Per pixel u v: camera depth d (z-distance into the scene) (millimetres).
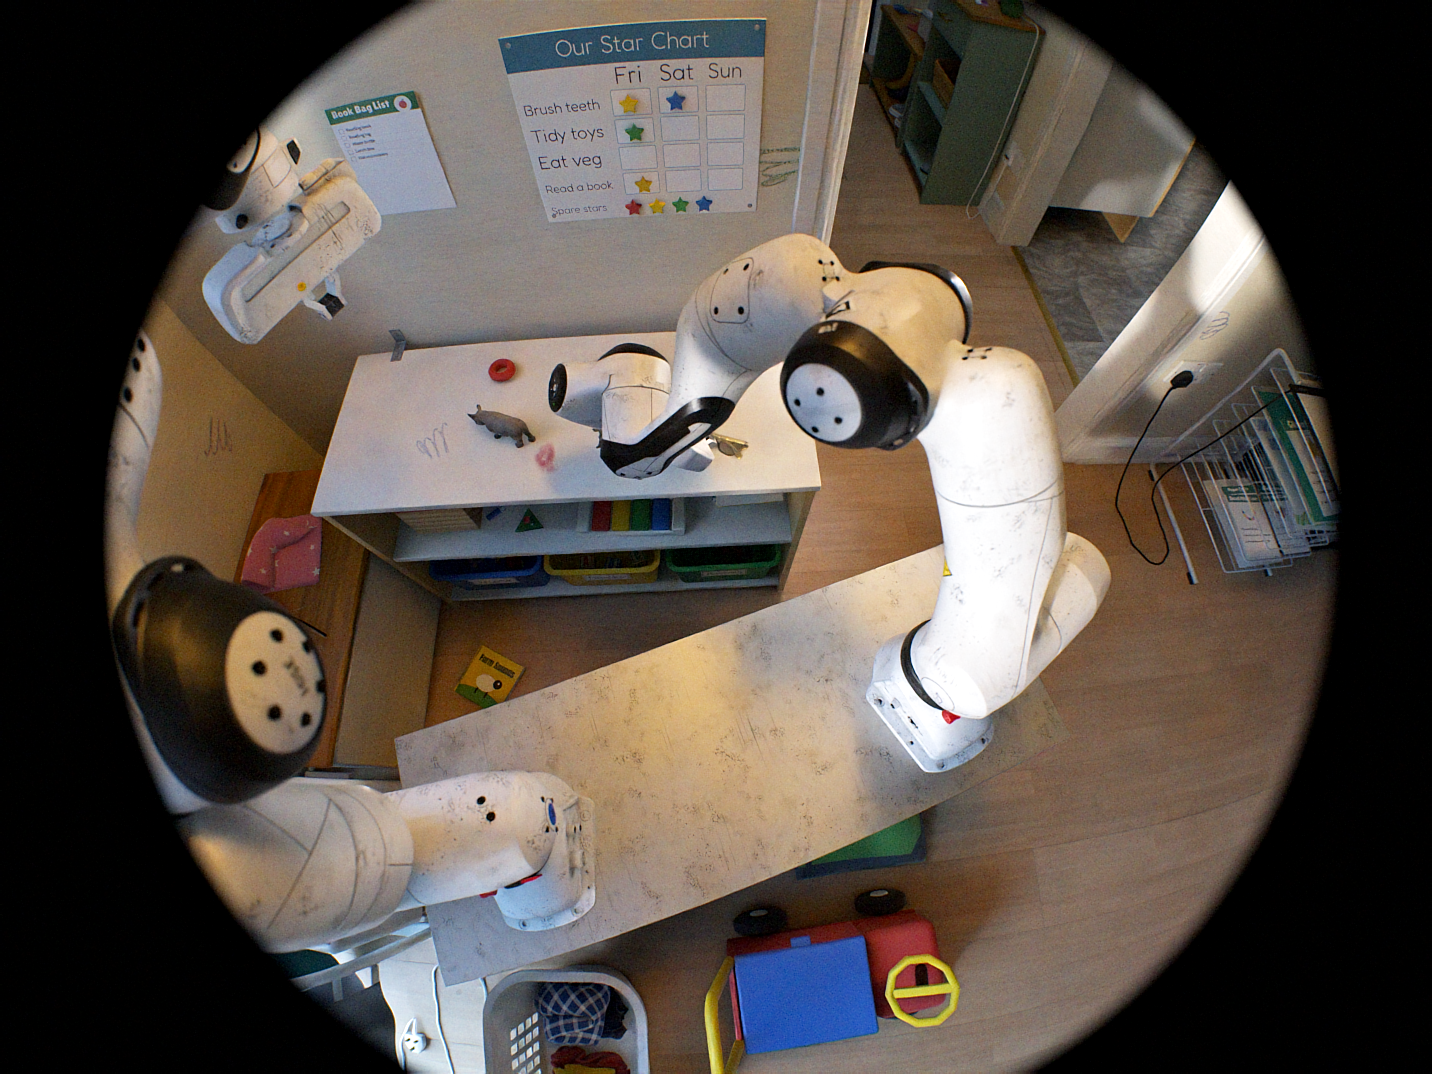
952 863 1238
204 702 189
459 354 1089
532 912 674
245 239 824
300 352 1101
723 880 750
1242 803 1254
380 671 1171
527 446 994
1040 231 2199
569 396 733
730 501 1172
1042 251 2141
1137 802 1279
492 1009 921
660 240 942
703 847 769
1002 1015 1087
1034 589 468
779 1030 917
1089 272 2096
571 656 1452
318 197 460
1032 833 1260
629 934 1181
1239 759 1307
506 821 446
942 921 1185
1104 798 1288
